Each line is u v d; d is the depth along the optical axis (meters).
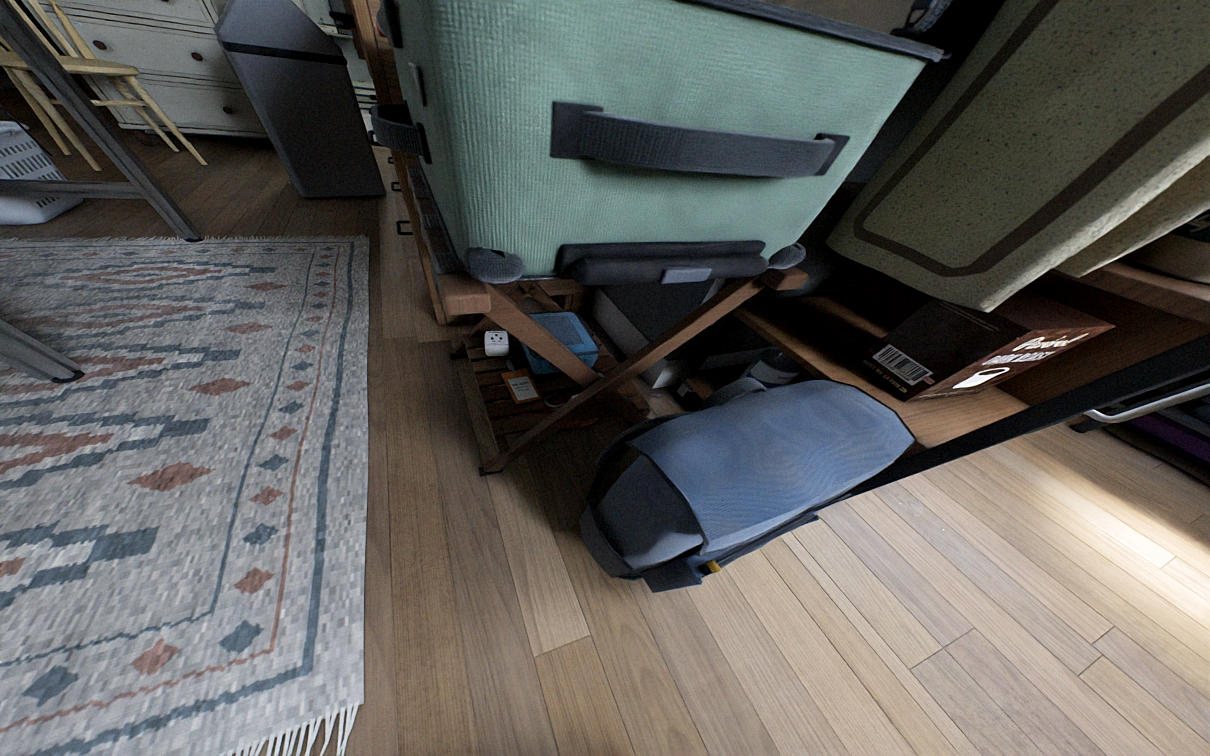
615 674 0.473
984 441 0.382
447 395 0.824
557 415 0.571
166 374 0.770
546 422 0.584
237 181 1.771
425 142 0.297
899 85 0.247
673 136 0.194
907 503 0.739
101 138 0.968
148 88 1.862
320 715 0.412
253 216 1.469
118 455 0.619
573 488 0.677
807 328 0.636
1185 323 0.404
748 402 0.375
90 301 0.928
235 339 0.881
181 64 1.829
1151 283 0.275
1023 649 0.552
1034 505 0.773
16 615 0.446
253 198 1.622
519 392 0.716
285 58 1.313
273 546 0.538
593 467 0.718
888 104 0.257
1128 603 0.629
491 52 0.169
